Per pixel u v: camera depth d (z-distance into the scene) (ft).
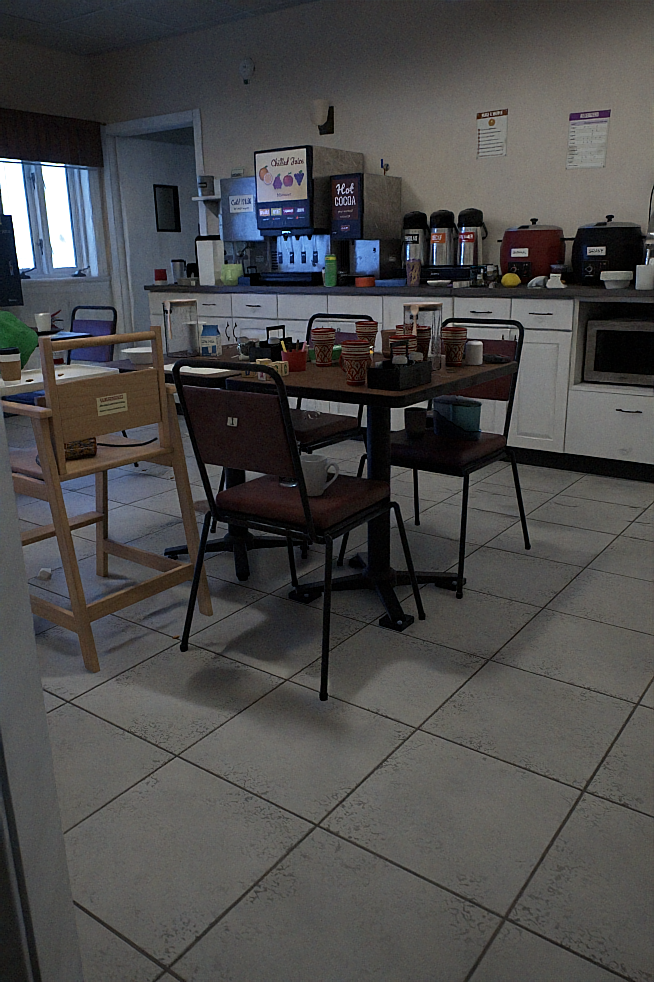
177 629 7.829
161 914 4.431
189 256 23.013
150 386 7.435
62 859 2.805
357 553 9.398
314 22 16.052
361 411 10.472
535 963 4.081
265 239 16.298
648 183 13.158
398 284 14.263
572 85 13.476
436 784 5.470
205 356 9.223
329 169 15.150
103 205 21.030
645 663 7.013
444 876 4.662
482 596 8.442
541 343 12.691
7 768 2.196
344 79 15.972
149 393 7.439
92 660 7.008
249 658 7.236
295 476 6.255
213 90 17.975
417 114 15.242
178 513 11.385
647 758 5.706
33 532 8.240
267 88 17.108
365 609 8.189
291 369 7.848
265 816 5.191
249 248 16.731
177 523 10.969
